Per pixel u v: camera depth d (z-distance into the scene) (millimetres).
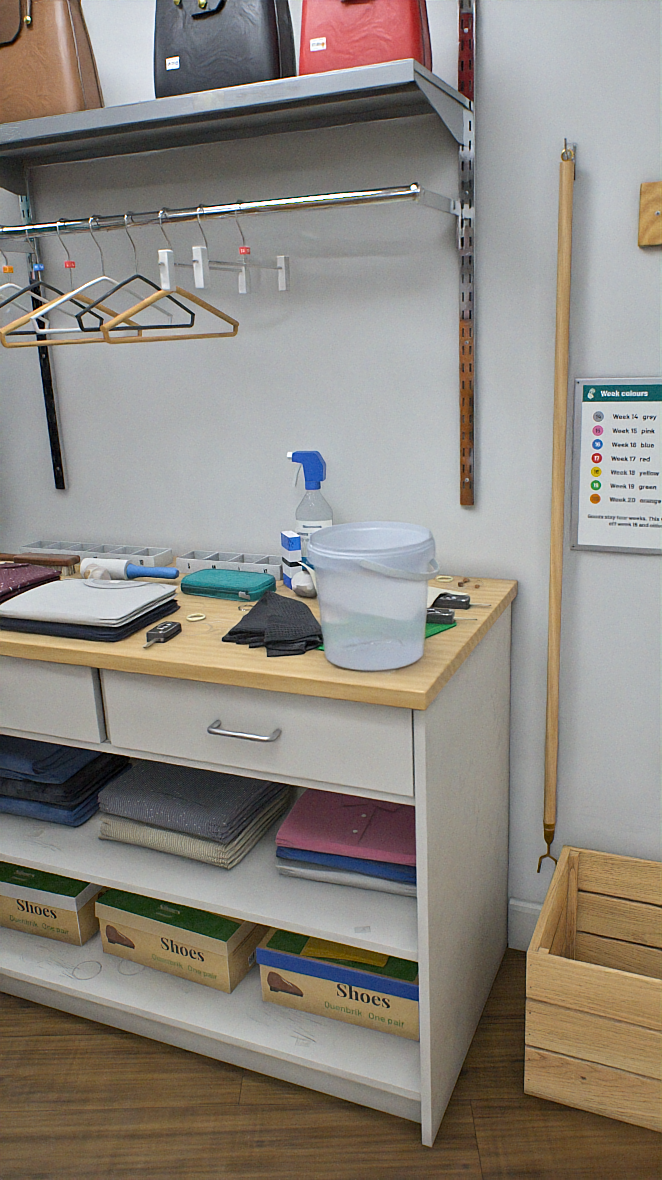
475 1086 1682
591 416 1674
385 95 1501
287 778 1482
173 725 1536
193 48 1546
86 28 1702
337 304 1816
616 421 1660
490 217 1659
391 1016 1668
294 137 1760
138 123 1567
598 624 1783
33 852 1807
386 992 1654
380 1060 1624
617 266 1598
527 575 1813
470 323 1709
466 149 1630
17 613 1614
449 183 1671
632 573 1731
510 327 1697
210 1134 1605
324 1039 1677
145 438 2079
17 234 1744
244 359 1929
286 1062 1698
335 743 1417
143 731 1566
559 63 1549
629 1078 1567
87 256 2011
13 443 2234
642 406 1635
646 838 1864
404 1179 1506
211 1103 1669
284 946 1742
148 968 1883
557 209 1611
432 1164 1530
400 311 1770
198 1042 1776
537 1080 1643
